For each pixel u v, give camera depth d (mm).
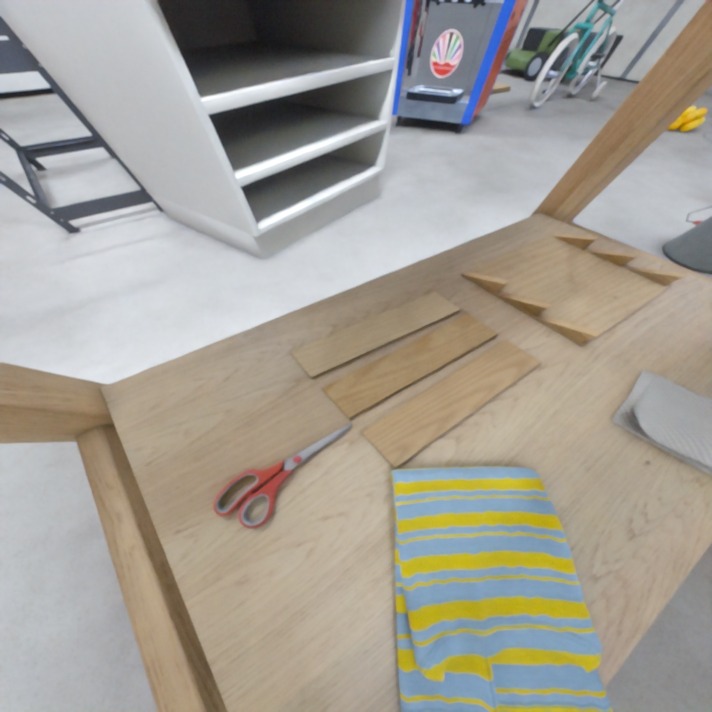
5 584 404
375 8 620
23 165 1037
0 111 1661
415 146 1408
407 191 1125
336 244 906
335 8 656
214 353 395
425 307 445
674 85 388
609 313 442
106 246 886
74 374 610
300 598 243
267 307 736
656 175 1238
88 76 528
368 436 322
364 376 369
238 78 539
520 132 1546
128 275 805
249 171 607
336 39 708
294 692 212
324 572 254
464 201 1082
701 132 1578
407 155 1340
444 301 453
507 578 248
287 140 717
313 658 222
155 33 370
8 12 490
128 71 459
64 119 1590
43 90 1940
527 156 1348
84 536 439
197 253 869
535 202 1083
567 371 384
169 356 641
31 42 530
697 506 288
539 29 2100
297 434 328
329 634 230
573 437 330
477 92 1308
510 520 272
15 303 734
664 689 352
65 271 812
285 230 837
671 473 307
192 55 668
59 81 597
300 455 307
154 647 237
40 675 353
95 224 959
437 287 481
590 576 254
